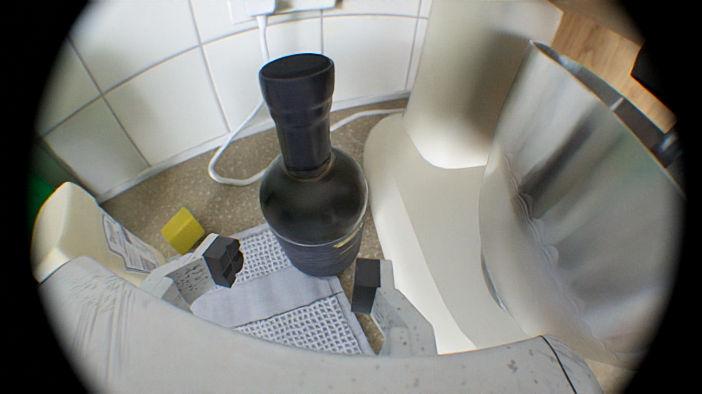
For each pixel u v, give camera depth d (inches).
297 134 3.38
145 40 5.05
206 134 10.56
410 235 7.13
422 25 10.56
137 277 3.50
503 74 5.46
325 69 2.72
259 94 10.47
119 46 4.42
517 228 3.00
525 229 2.76
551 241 2.21
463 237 7.08
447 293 5.98
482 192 4.91
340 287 7.26
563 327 2.10
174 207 8.76
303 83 2.60
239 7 5.79
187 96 8.32
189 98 8.46
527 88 2.61
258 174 9.77
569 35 6.72
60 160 5.15
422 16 10.02
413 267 6.58
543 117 2.23
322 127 3.52
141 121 7.56
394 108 13.67
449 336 5.29
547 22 3.74
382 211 7.86
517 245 3.05
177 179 9.76
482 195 4.87
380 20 9.61
